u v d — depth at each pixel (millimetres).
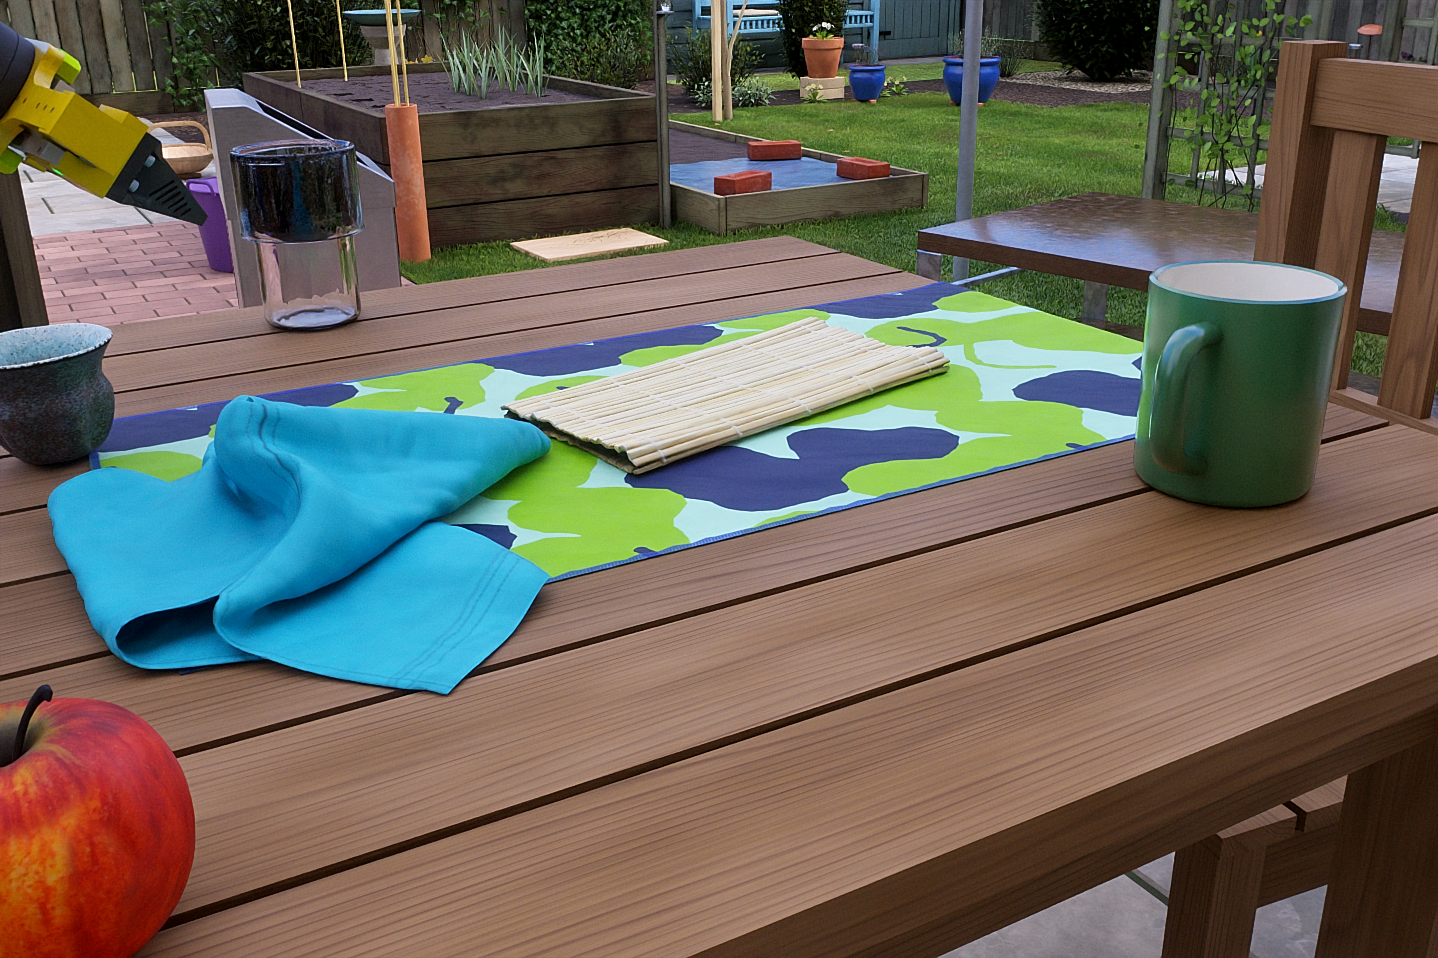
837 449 688
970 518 606
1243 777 448
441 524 577
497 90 5580
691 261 1101
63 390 661
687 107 8556
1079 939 1421
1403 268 1138
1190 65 10105
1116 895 1485
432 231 4588
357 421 589
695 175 5381
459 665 484
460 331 912
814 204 4957
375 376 816
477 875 378
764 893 369
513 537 592
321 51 7625
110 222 5253
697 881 375
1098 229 2619
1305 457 605
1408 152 4957
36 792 315
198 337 908
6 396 654
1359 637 498
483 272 4307
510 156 4642
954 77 8280
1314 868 909
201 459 688
